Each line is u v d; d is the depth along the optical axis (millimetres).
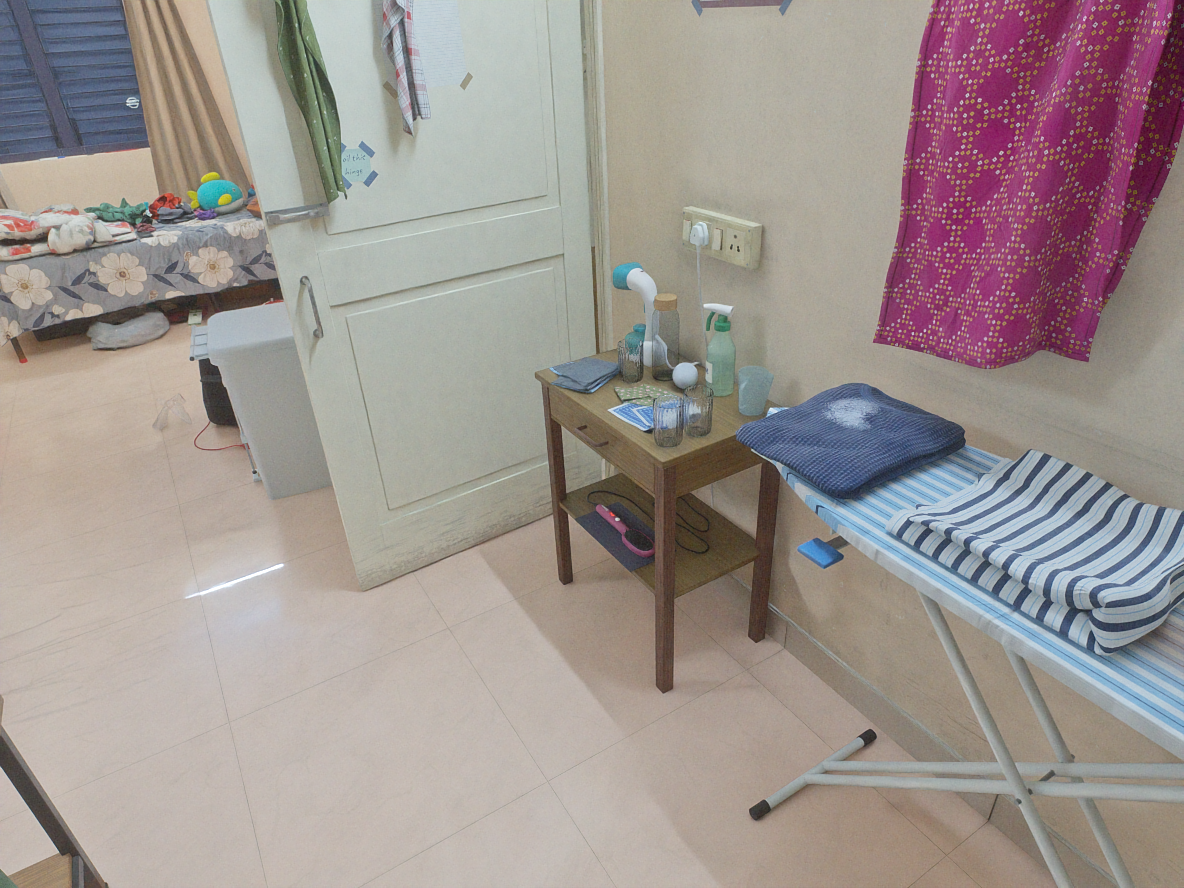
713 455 1675
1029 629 917
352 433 2105
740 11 1528
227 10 1564
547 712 1906
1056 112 965
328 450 2085
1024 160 1029
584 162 2171
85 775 1809
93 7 4500
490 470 2432
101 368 4078
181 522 2738
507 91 1965
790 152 1526
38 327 4133
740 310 1805
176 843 1645
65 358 4235
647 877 1530
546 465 2554
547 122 2068
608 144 2072
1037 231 1028
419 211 1962
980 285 1125
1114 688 834
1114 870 1162
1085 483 1097
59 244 4039
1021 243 1046
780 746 1785
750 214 1678
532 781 1736
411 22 1721
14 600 2397
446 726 1884
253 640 2185
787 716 1860
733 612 2190
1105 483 1089
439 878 1549
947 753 1642
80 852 1481
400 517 2312
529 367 2355
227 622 2258
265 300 4983
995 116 1063
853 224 1446
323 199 1819
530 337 2313
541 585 2336
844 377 1584
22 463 3187
